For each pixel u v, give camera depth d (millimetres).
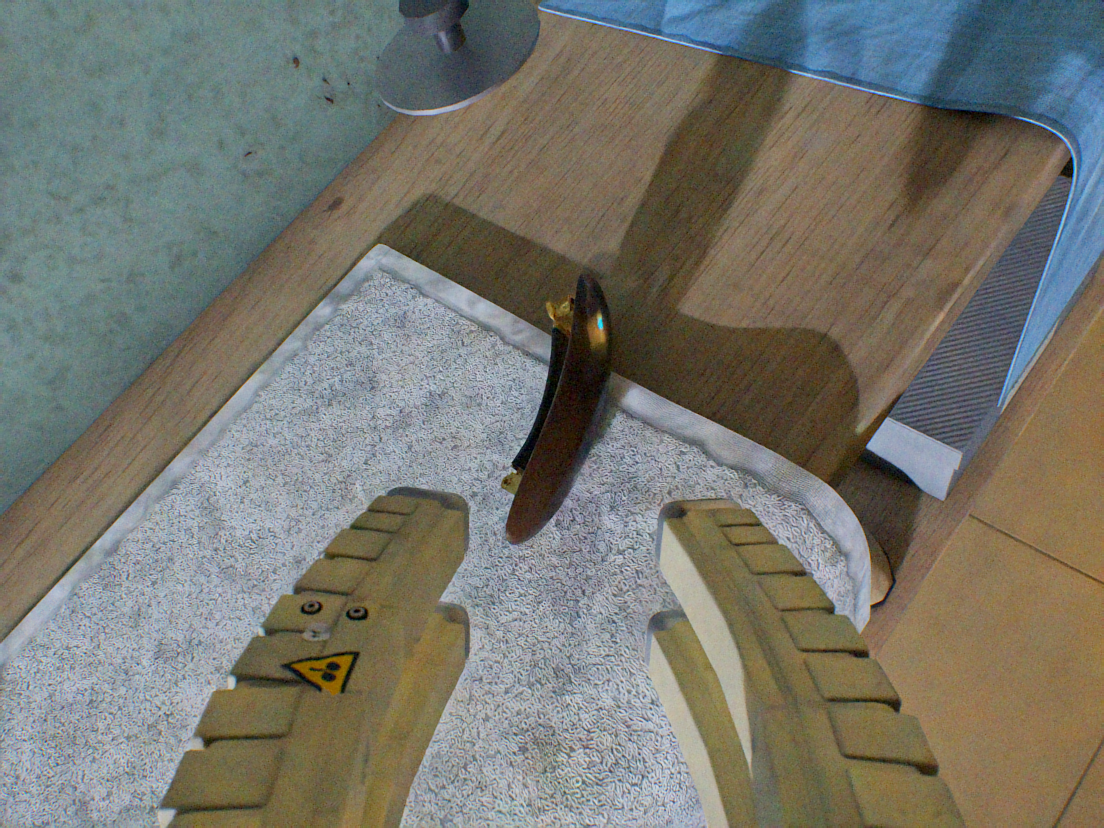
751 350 255
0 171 272
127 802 240
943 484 637
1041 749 886
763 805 109
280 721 108
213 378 328
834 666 123
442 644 173
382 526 158
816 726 112
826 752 107
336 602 134
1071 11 278
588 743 206
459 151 352
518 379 273
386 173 360
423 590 147
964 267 246
